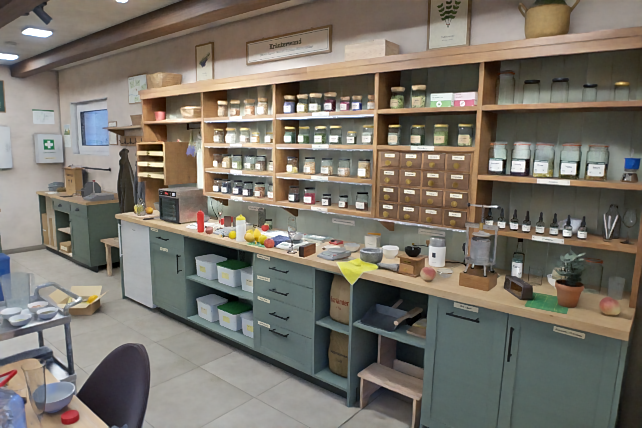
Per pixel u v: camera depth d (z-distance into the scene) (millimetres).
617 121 2146
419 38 2786
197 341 3600
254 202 3553
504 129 2503
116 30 3967
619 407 1981
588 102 1995
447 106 2467
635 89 2082
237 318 3521
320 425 2533
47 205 6305
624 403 2262
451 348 2238
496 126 2523
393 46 2766
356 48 2808
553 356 1923
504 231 2309
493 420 2124
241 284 3522
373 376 2652
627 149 2132
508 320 2048
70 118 6348
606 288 2251
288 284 2937
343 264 2657
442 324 2257
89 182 5798
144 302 4264
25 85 6169
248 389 2901
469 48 2281
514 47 2139
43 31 4040
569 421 1905
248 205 3988
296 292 2897
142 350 1606
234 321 3514
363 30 3042
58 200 5830
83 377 2987
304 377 3038
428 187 2572
